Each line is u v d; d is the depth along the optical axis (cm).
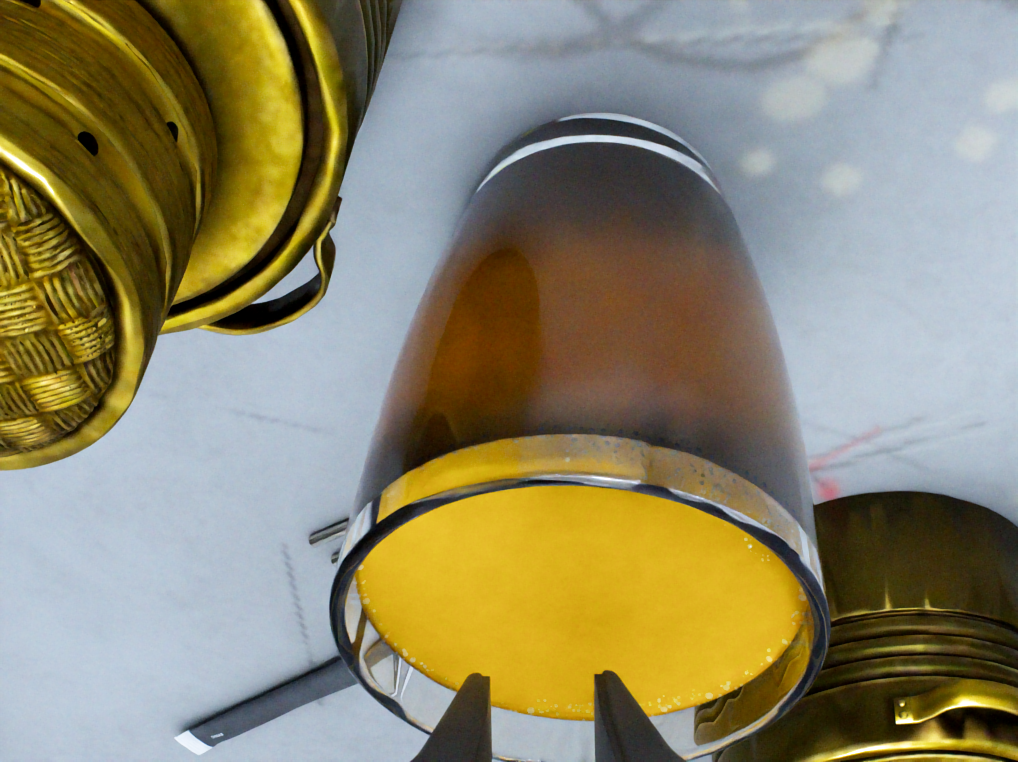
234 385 35.5
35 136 15.4
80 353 16.8
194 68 19.4
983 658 32.4
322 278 23.0
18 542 41.0
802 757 31.6
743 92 28.3
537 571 22.4
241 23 19.2
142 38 18.0
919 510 35.6
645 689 24.5
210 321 23.3
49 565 41.6
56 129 15.7
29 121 15.5
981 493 36.0
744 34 27.4
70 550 41.0
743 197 30.1
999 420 34.2
